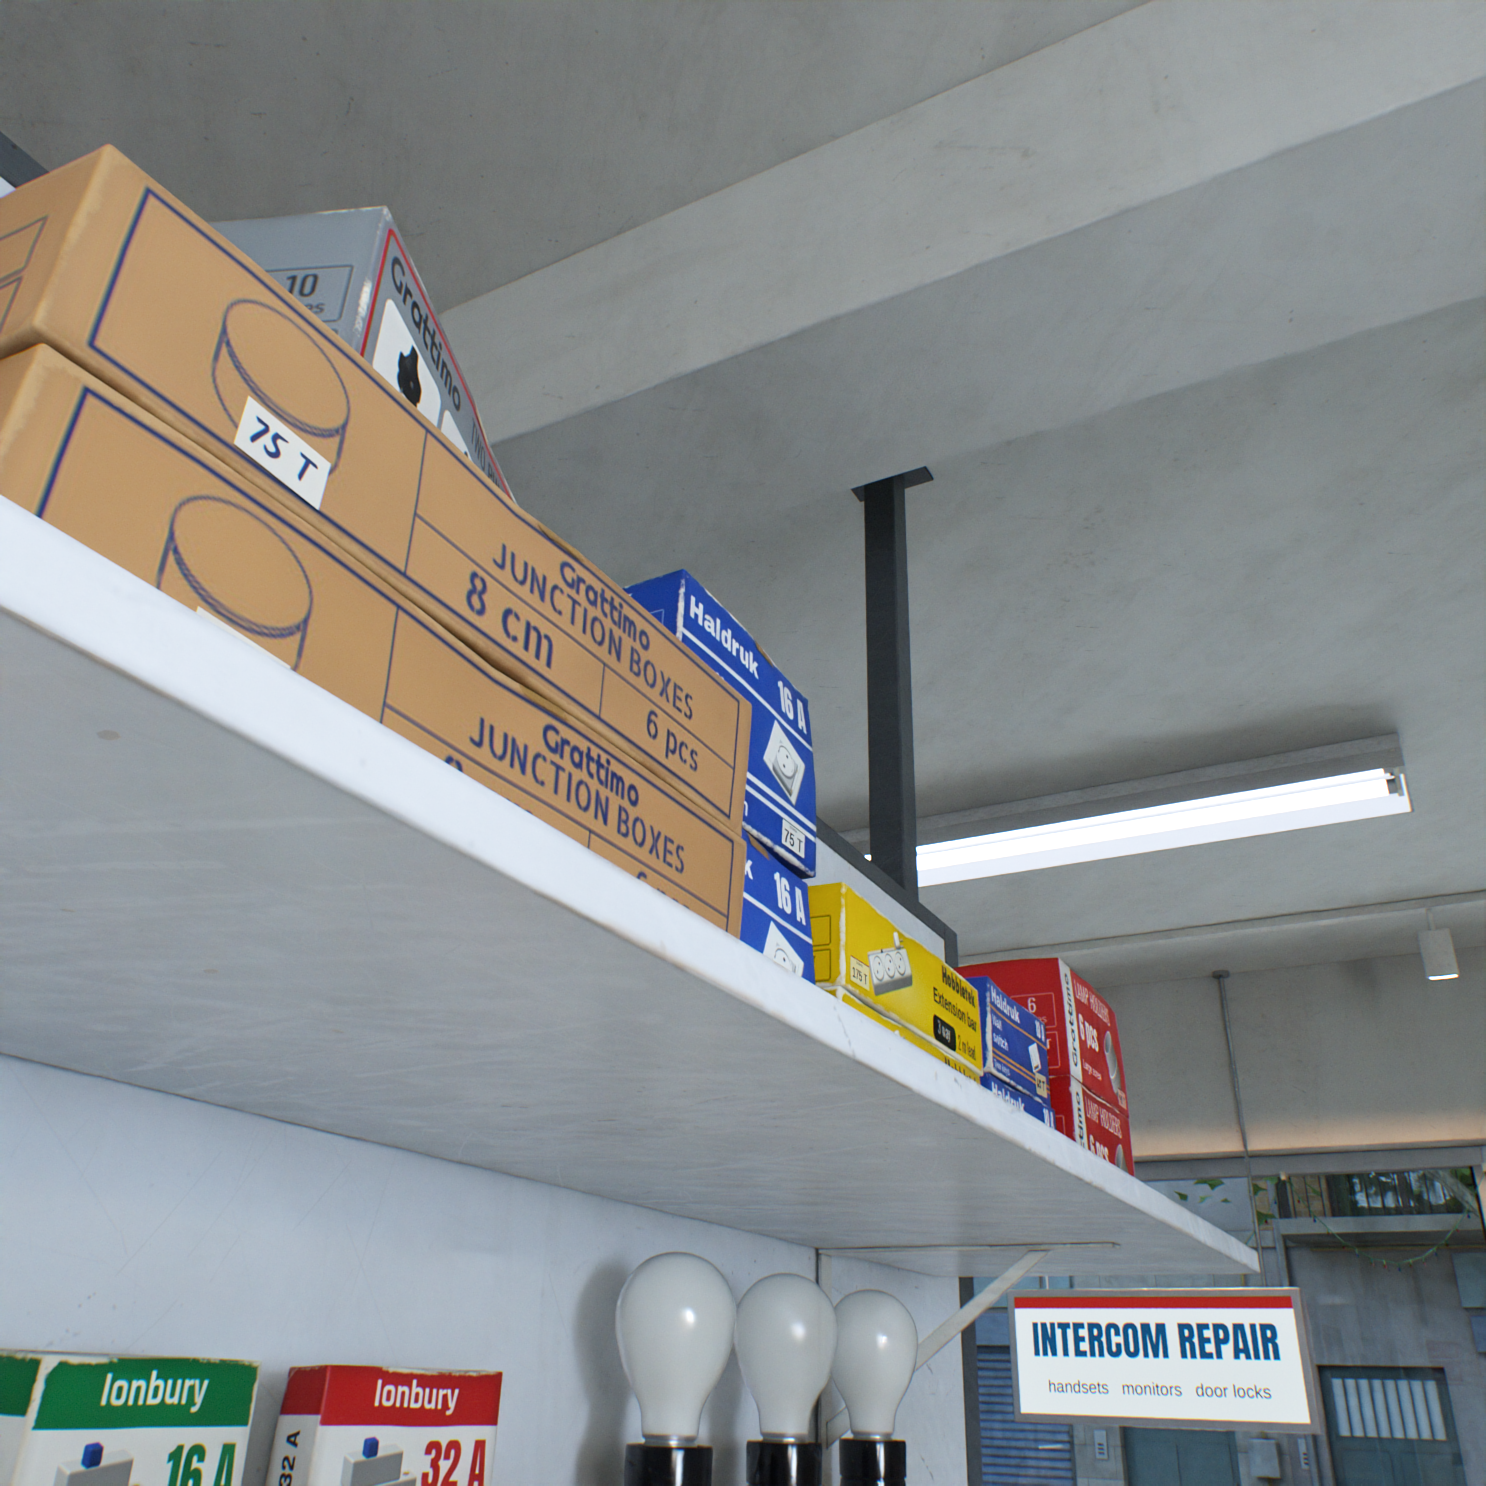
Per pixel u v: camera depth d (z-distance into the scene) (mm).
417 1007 359
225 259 263
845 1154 555
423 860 258
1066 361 1121
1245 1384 2959
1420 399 1462
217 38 1112
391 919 291
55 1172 438
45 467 216
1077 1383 3128
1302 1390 2902
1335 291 1042
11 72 1147
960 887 2896
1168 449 1552
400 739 242
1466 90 881
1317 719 2145
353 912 287
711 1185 650
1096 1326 3159
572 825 330
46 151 1220
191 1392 387
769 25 1086
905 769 1399
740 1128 508
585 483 1292
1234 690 2066
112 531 225
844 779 2408
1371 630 1896
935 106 1130
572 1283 669
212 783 227
